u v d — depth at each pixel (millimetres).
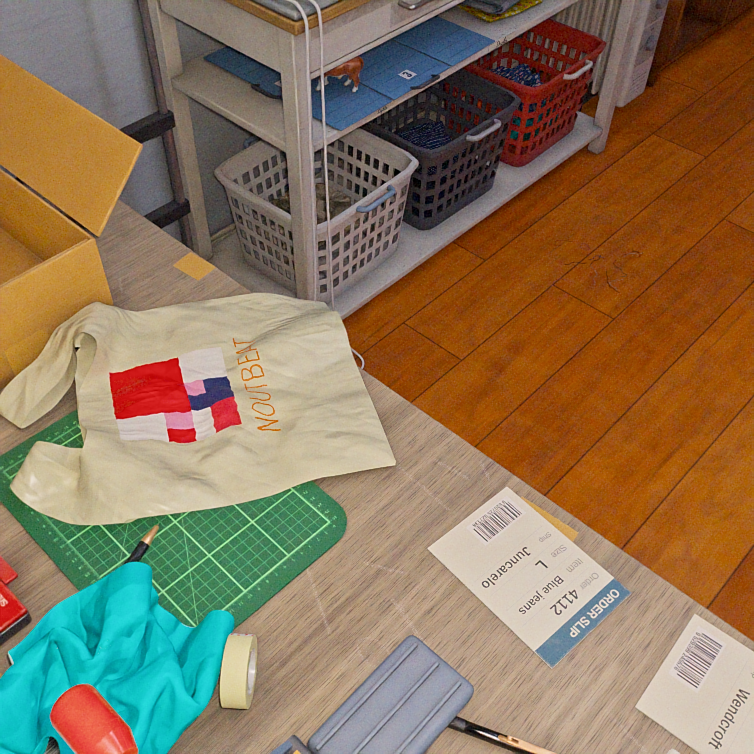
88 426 841
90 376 900
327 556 786
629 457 1972
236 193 2064
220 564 776
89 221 907
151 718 636
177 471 828
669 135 2856
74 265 898
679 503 1891
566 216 2562
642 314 2287
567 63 2636
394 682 634
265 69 1903
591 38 2546
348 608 752
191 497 808
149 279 1032
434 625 743
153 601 733
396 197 2127
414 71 1907
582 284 2363
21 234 1045
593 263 2422
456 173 2284
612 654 728
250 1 1546
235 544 789
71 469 840
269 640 731
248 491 825
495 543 796
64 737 472
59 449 845
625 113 2942
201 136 2131
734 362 2176
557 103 2502
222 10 1637
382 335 2221
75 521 799
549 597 760
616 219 2556
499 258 2431
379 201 2000
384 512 818
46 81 1751
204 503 809
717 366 2166
